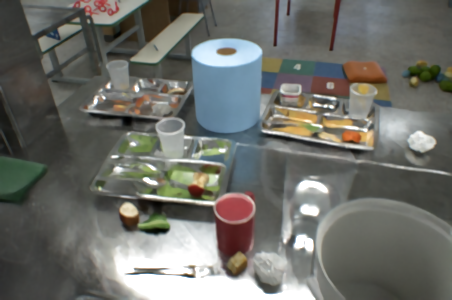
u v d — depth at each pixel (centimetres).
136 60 278.6
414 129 105.9
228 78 96.5
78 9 163.1
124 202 85.8
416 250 56.9
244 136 105.7
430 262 55.3
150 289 67.5
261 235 76.7
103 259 73.1
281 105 113.2
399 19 451.2
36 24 149.2
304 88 314.4
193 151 95.9
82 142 105.8
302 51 380.9
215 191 87.7
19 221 82.0
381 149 98.8
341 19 457.9
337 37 409.5
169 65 363.4
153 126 111.4
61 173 94.9
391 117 111.3
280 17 471.6
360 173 91.3
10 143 104.7
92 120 115.2
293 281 67.9
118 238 77.3
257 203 84.2
